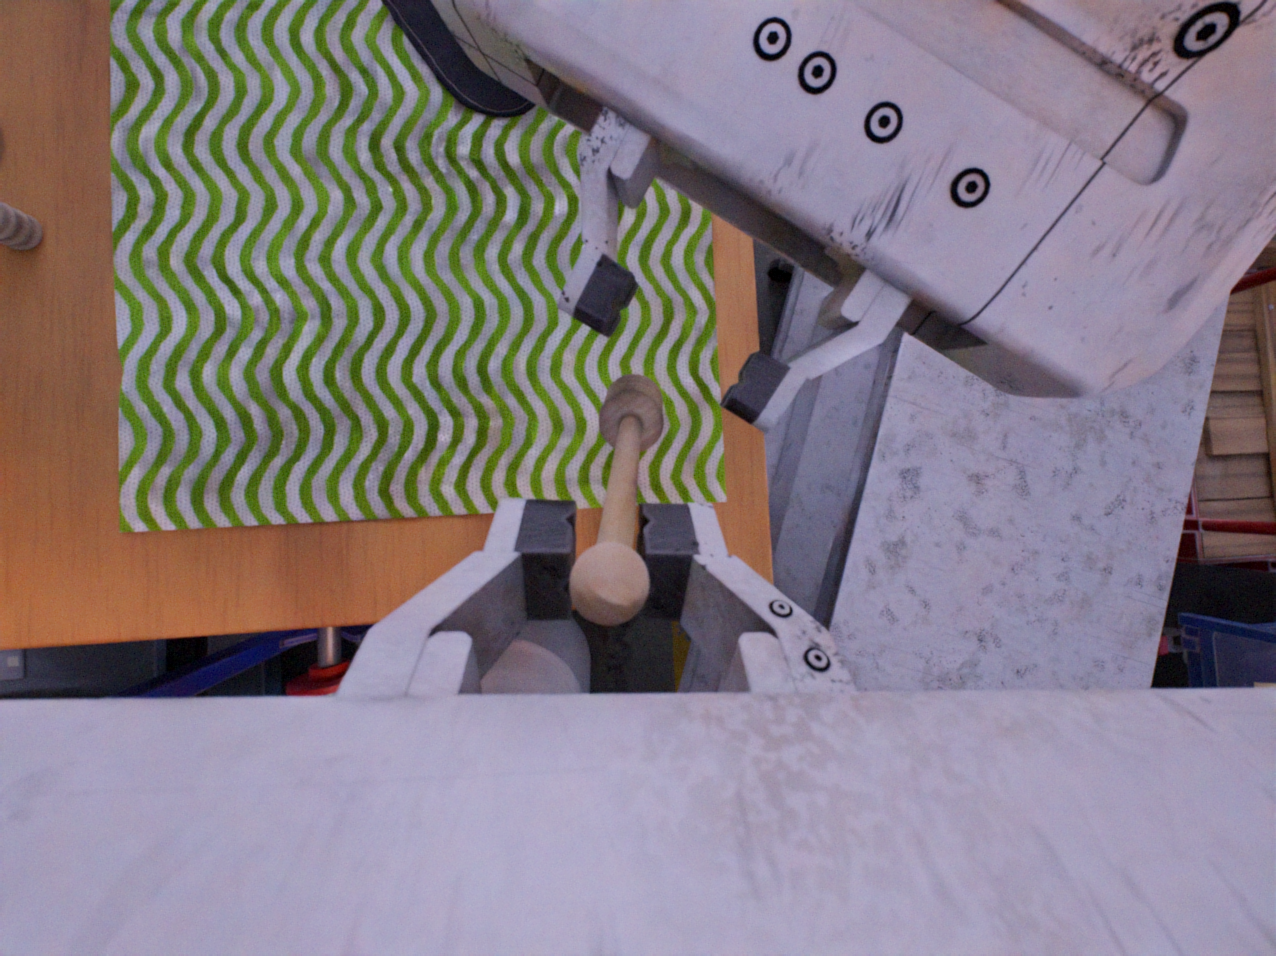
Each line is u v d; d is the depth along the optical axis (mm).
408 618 64
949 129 101
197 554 261
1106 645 514
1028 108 101
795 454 883
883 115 101
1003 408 516
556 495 280
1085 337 106
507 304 283
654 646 1134
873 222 106
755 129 104
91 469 258
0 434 255
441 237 281
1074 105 100
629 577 67
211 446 264
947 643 497
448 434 276
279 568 265
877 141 102
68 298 261
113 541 258
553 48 105
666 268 293
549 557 79
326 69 280
